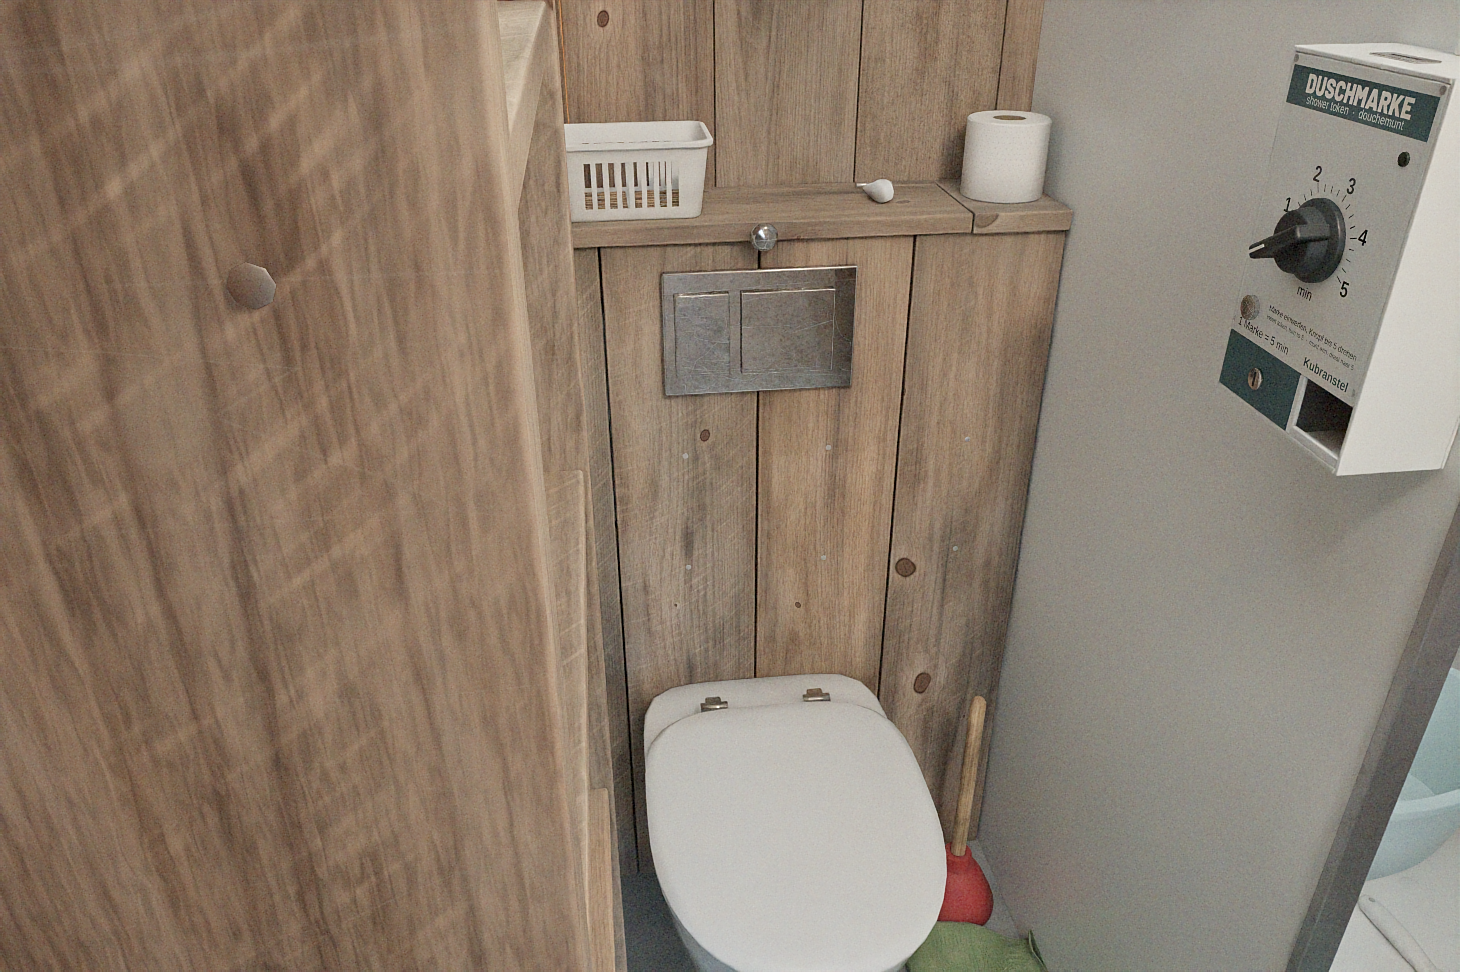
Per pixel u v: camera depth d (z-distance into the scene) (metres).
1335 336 0.769
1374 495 0.862
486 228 0.187
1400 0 0.801
